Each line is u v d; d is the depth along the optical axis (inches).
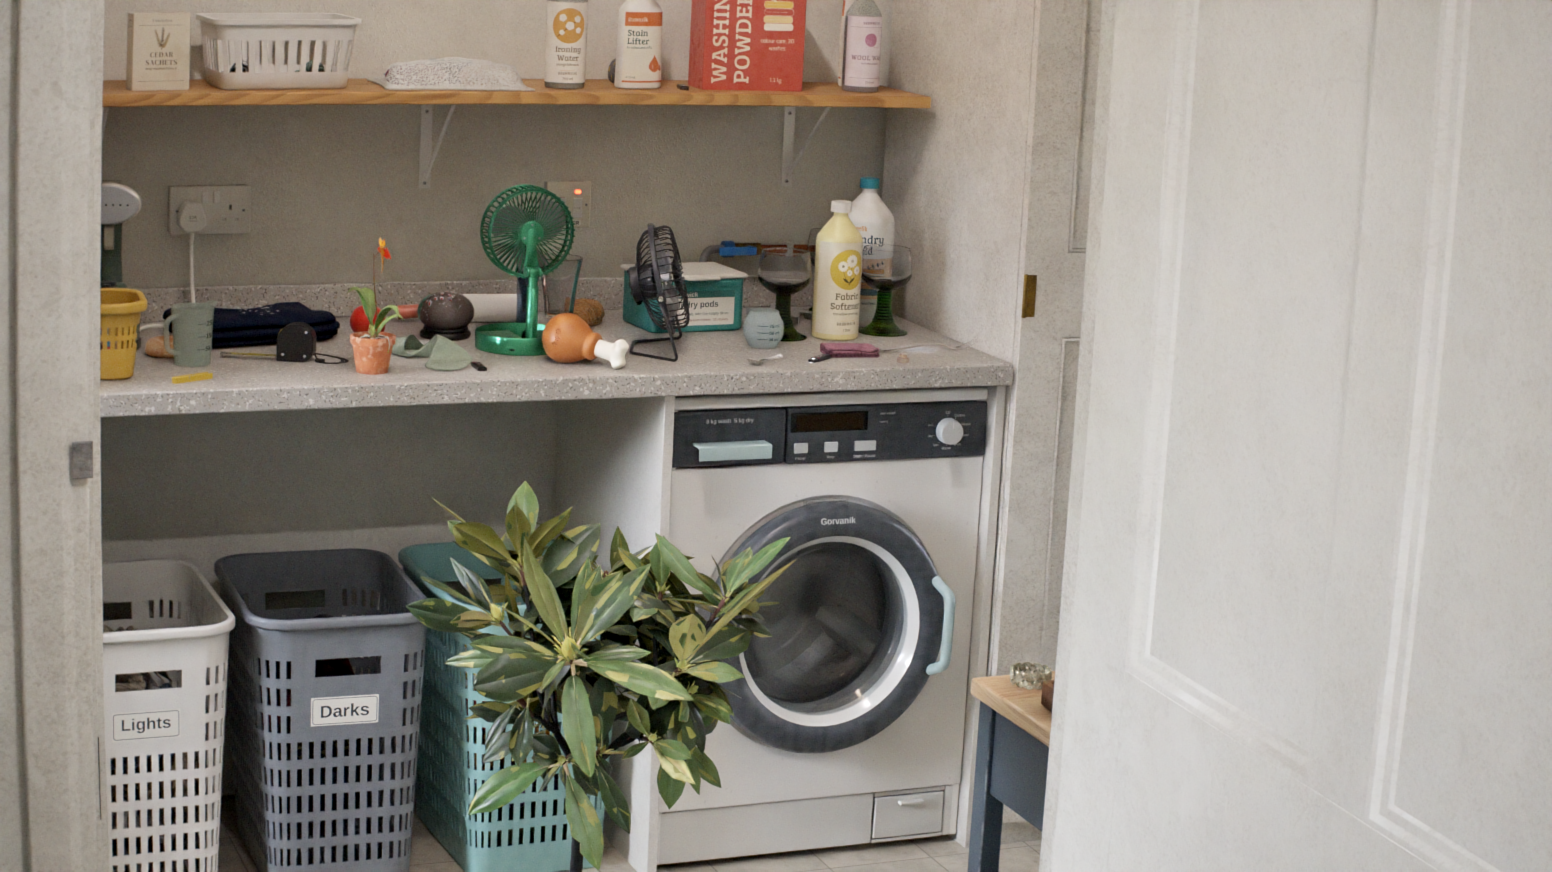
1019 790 119.63
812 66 195.60
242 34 169.47
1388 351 80.63
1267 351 88.54
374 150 184.32
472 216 188.22
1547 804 74.27
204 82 175.68
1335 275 84.30
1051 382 181.31
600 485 184.66
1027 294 178.98
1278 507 88.23
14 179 83.03
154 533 184.43
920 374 177.33
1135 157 95.70
